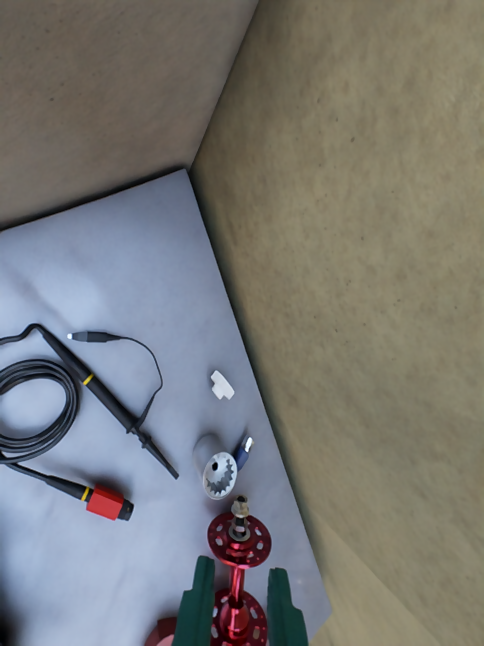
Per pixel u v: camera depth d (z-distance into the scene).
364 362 0.202
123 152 0.245
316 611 0.413
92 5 0.130
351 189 0.163
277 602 0.148
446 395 0.158
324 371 0.250
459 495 0.176
